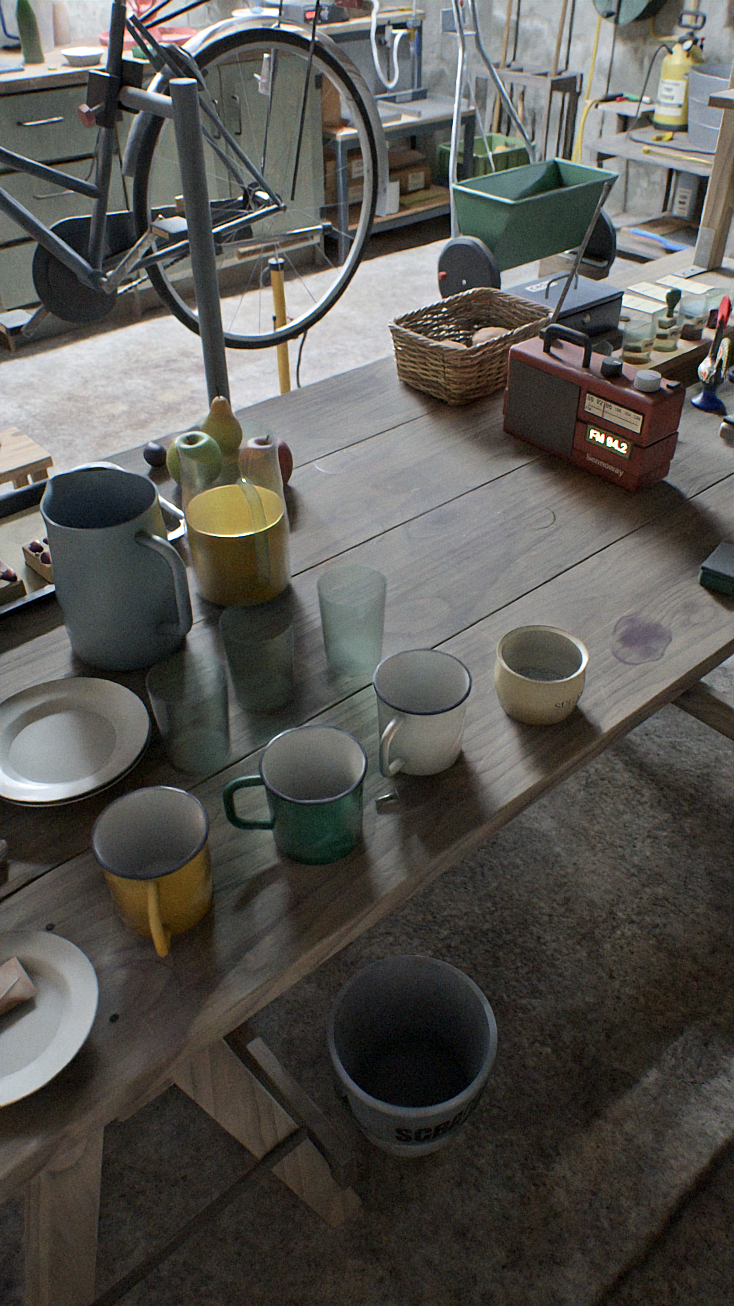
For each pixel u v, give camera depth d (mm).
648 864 1701
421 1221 1258
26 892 750
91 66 3172
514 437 1330
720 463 1271
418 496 1209
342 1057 1314
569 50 4660
